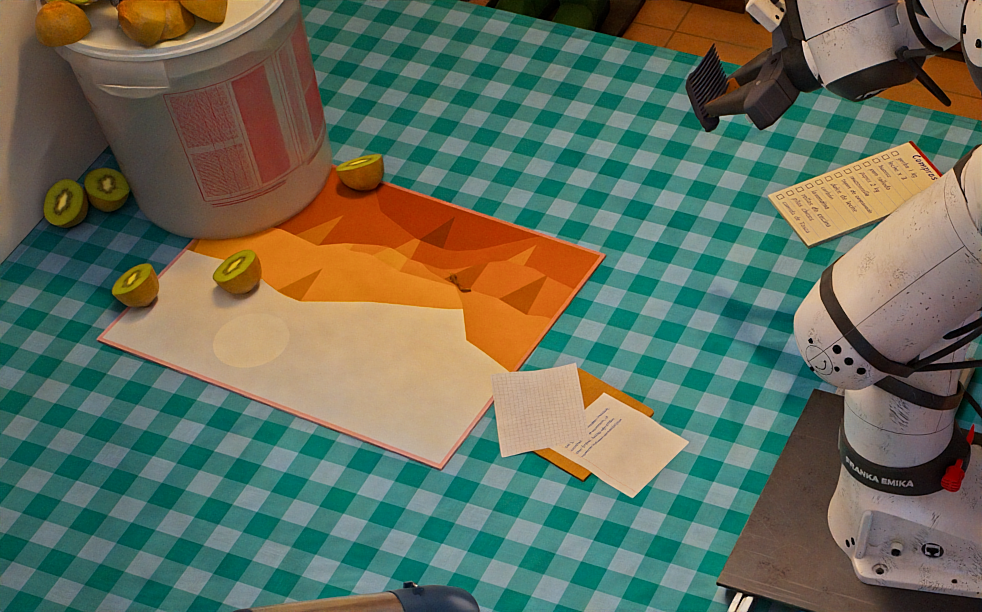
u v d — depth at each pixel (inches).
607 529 79.70
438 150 94.76
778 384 84.69
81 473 81.96
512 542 79.34
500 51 99.57
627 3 153.88
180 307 87.92
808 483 79.75
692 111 96.38
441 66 98.86
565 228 91.13
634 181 93.16
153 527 80.06
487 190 92.88
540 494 80.92
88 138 93.61
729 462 81.90
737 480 81.27
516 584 77.98
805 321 65.51
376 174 91.71
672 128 95.58
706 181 93.09
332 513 80.42
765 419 83.41
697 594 77.55
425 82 98.07
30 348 86.62
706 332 86.73
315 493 81.11
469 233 90.77
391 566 78.63
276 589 77.97
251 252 87.92
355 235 90.78
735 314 87.42
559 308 87.58
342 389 84.60
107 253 90.44
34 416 84.04
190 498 81.02
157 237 91.09
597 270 89.33
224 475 81.79
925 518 74.31
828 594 76.16
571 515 80.19
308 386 84.74
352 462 82.16
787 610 77.00
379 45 100.00
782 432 82.93
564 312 87.64
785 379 84.87
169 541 79.59
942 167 93.52
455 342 86.31
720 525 79.76
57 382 85.29
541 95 97.31
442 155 94.52
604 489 81.05
